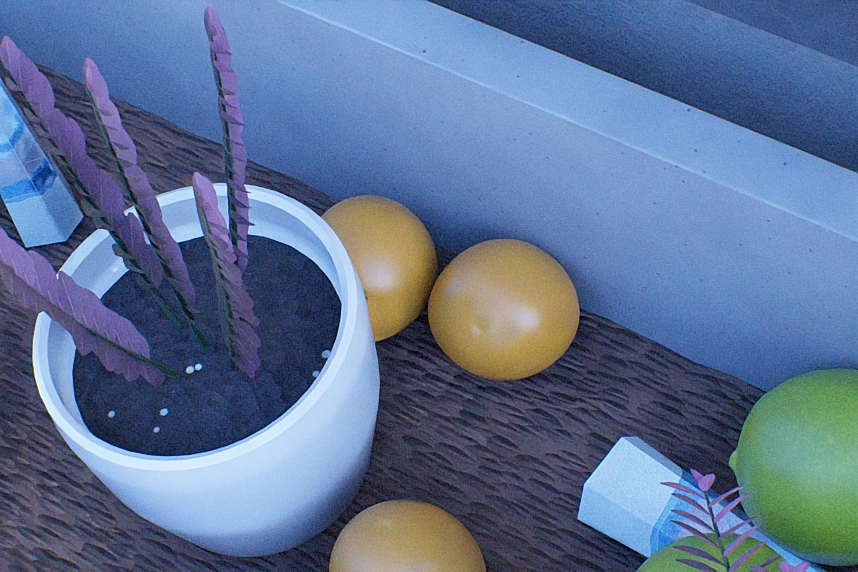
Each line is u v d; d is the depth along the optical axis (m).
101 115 0.661
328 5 0.779
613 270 0.793
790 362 0.769
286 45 0.806
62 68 0.935
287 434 0.718
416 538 0.732
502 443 0.806
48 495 0.829
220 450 0.715
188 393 0.750
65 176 0.907
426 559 0.730
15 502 0.829
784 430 0.718
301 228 0.767
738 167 0.710
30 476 0.834
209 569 0.801
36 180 0.862
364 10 0.774
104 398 0.756
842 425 0.710
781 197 0.701
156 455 0.740
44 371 0.745
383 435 0.816
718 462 0.784
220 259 0.664
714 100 0.801
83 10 0.881
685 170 0.715
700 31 0.772
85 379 0.762
